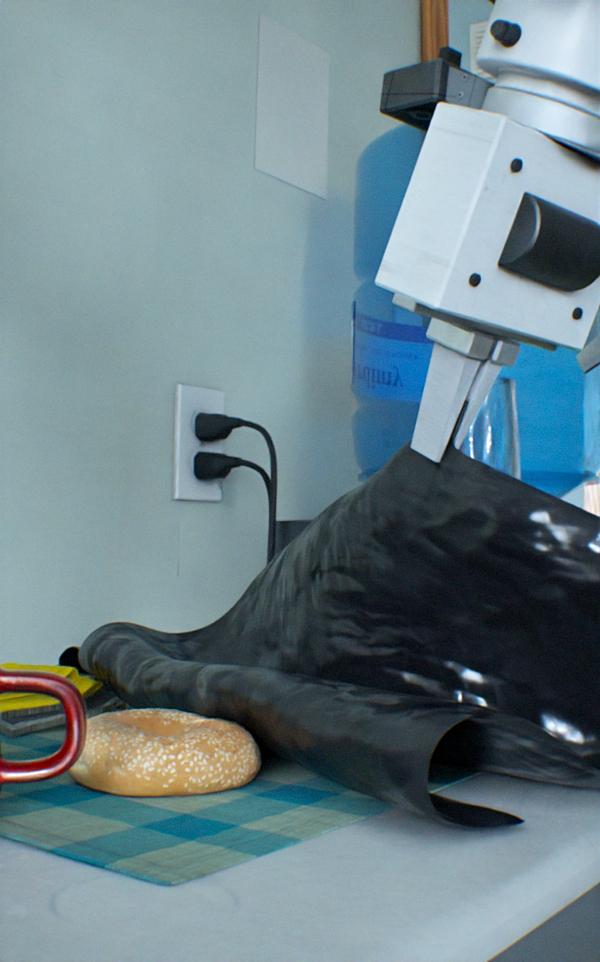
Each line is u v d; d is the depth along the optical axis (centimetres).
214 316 115.1
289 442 125.6
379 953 28.9
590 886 38.5
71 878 34.6
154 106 107.7
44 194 96.1
